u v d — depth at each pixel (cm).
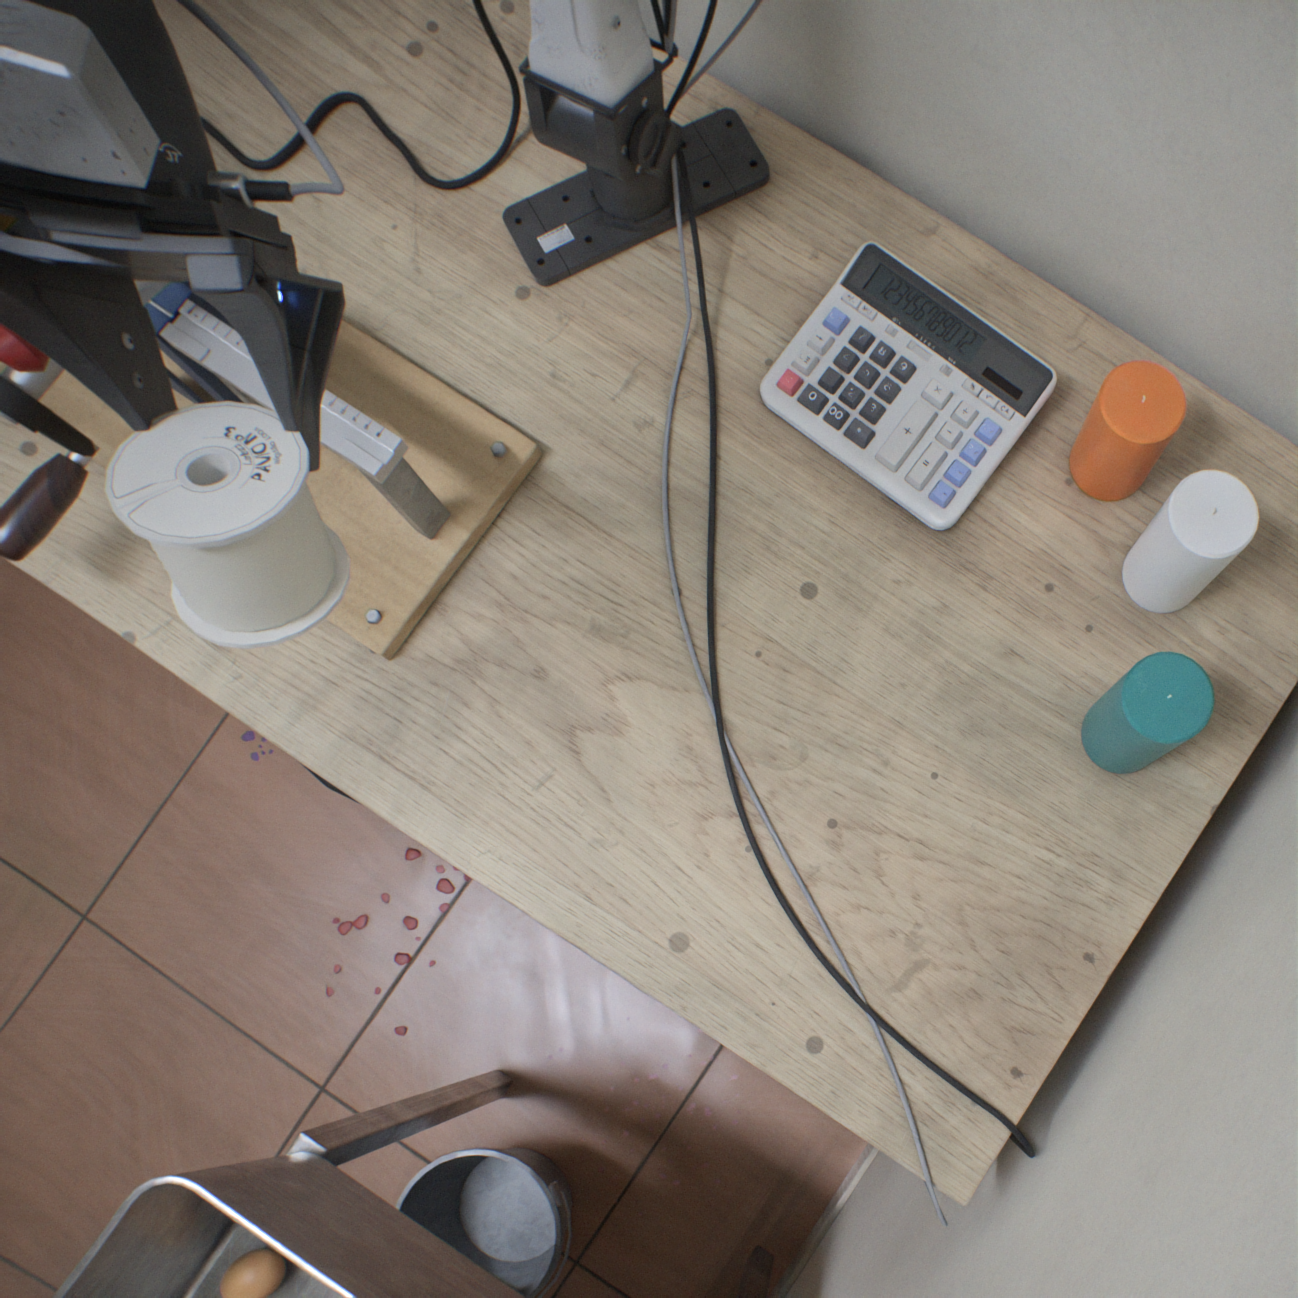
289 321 45.8
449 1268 97.9
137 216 37.9
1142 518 86.0
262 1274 96.5
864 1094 80.8
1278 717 98.5
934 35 73.8
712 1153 167.5
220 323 68.0
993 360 83.4
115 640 170.1
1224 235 75.1
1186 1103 62.6
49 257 42.2
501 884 80.9
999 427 82.9
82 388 80.9
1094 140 74.2
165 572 81.7
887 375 83.8
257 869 168.0
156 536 44.0
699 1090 168.3
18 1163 162.1
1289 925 64.8
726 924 81.4
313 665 81.7
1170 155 71.5
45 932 165.4
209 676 81.2
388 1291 85.9
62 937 165.4
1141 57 66.0
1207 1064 63.2
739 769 82.1
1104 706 77.0
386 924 168.2
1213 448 86.8
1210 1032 65.9
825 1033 81.1
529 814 81.5
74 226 37.8
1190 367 90.0
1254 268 76.2
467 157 86.1
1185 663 72.7
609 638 83.0
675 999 80.7
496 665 82.4
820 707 83.3
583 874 81.3
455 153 86.0
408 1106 128.6
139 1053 164.5
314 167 85.3
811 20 79.1
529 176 86.2
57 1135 162.7
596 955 80.8
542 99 71.5
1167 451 86.6
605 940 80.9
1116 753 78.6
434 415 82.1
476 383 84.3
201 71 85.5
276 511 45.3
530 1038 167.7
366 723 81.5
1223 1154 54.1
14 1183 161.8
